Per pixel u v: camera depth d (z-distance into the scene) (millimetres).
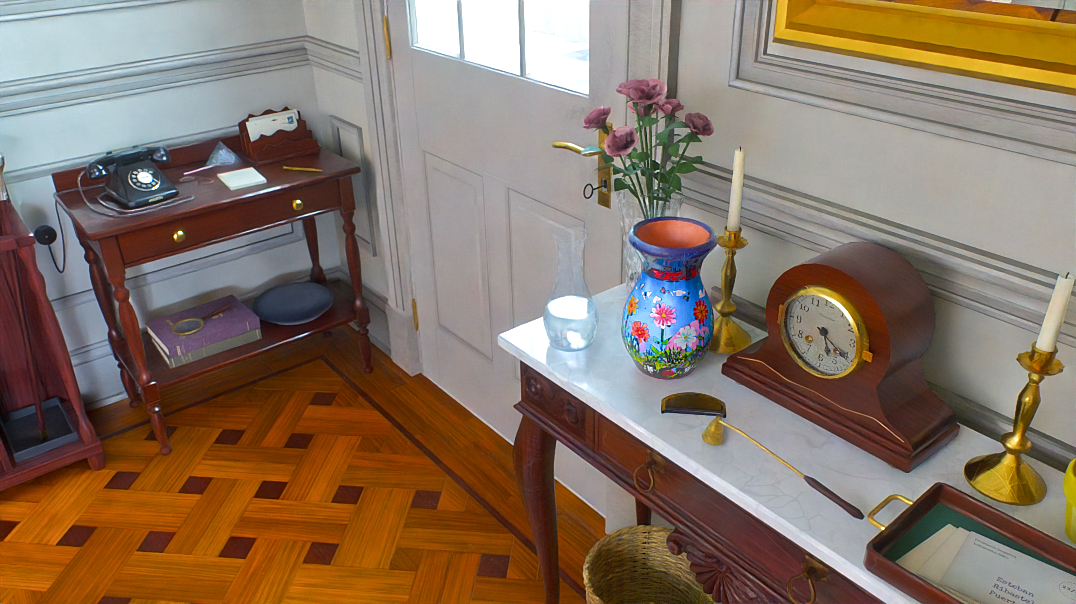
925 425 1212
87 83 2483
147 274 2806
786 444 1274
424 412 2769
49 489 2476
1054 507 1141
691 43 1564
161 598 2101
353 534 2282
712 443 1273
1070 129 1097
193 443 2653
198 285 2936
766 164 1515
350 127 2782
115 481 2501
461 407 2789
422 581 2130
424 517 2334
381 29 2420
